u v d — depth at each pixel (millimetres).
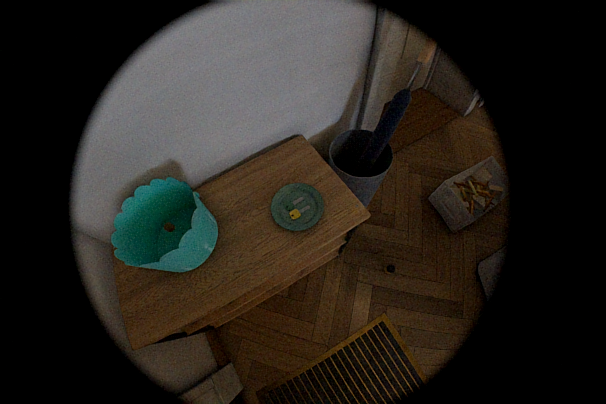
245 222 458
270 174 510
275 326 782
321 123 596
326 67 442
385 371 659
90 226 428
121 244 353
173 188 417
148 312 388
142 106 311
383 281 810
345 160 720
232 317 732
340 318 769
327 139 676
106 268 455
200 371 570
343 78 494
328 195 465
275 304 819
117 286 420
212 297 392
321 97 512
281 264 407
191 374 523
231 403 588
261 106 445
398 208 944
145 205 415
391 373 652
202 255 404
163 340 447
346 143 639
